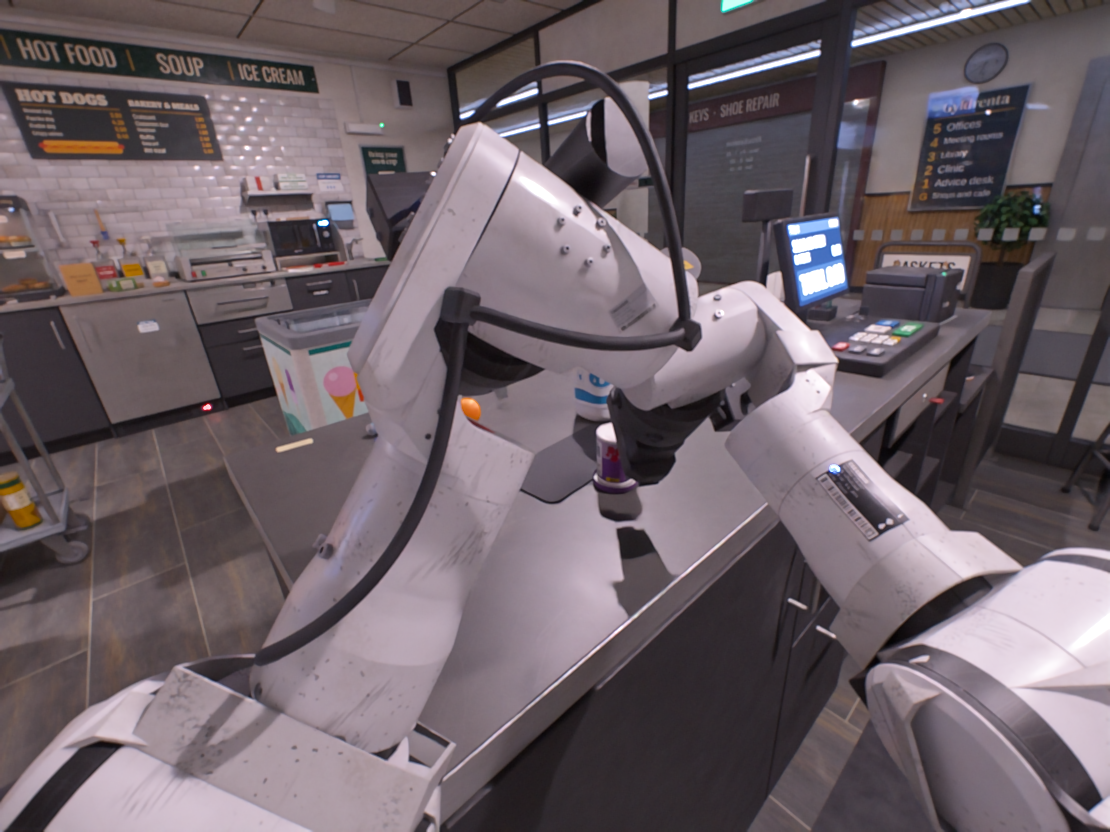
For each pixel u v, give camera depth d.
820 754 1.187
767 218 1.225
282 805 0.161
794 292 1.111
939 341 1.191
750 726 0.796
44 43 3.113
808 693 1.030
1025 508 2.021
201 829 0.152
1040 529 1.895
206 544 2.140
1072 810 0.161
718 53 2.893
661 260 0.210
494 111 4.498
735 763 0.791
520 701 0.384
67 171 3.319
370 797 0.164
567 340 0.169
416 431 0.174
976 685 0.188
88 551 2.145
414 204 0.310
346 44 3.994
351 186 4.528
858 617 0.258
